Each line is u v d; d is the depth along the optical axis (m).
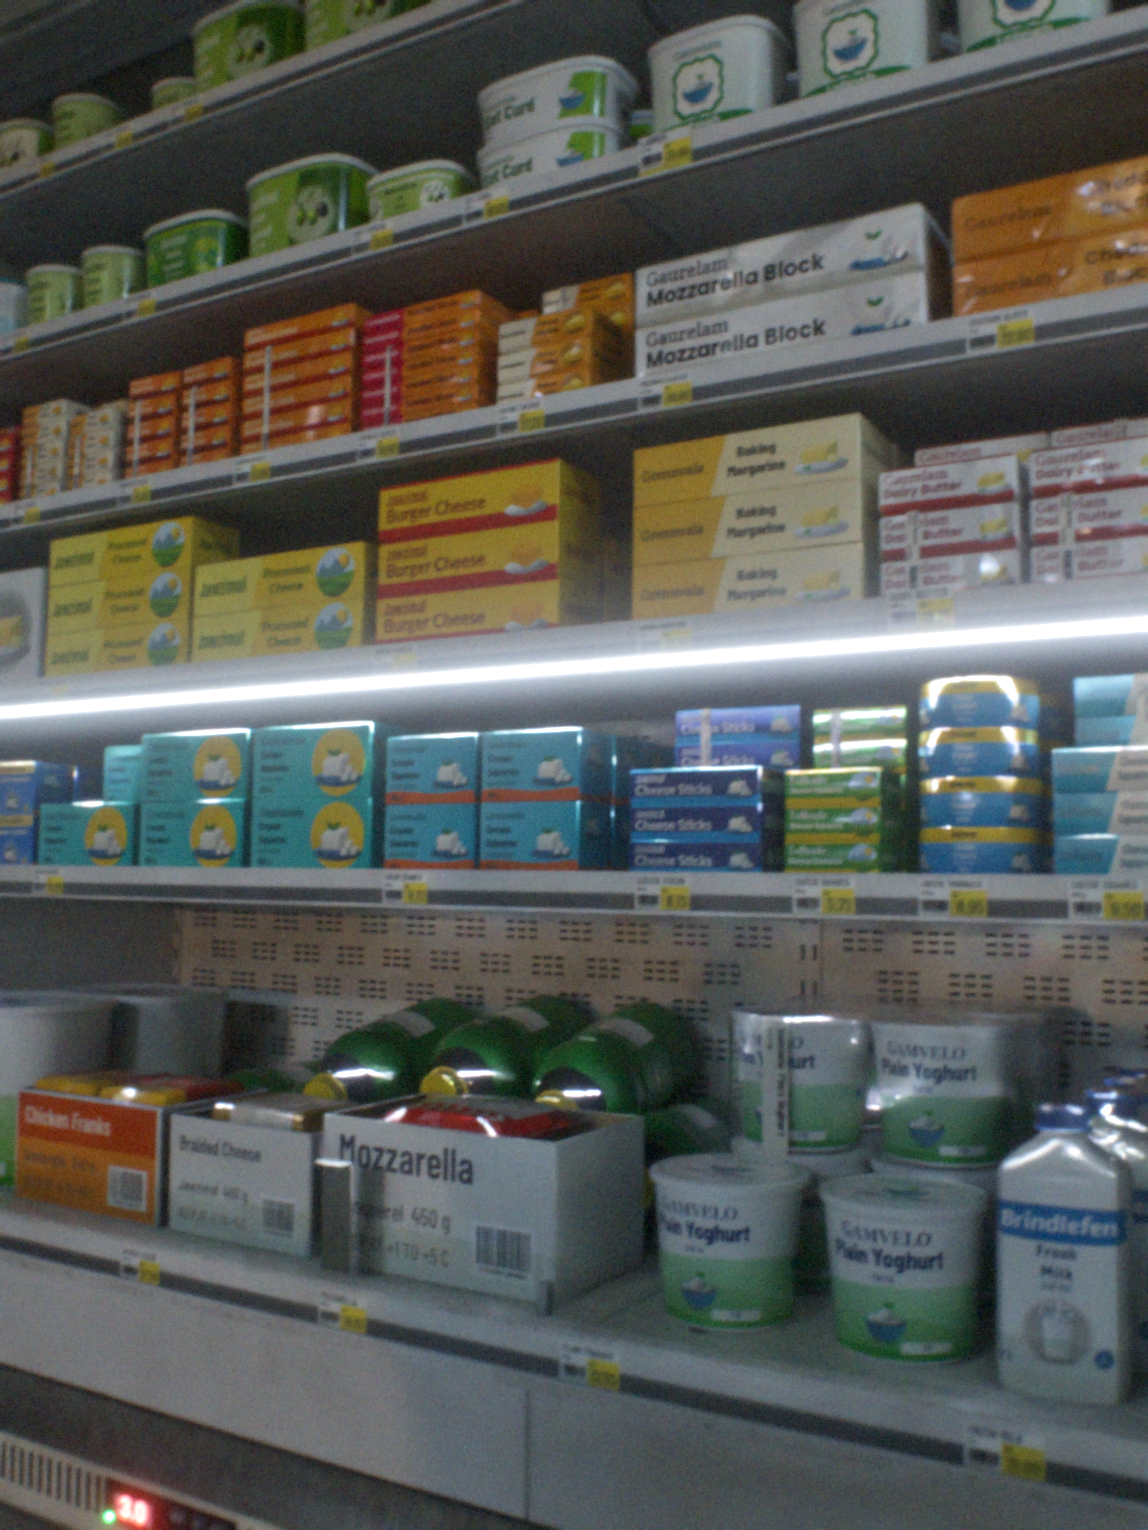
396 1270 1.561
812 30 1.435
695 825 1.422
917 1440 1.105
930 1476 1.099
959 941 1.840
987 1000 1.815
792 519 1.393
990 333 1.284
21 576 2.003
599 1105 1.952
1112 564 1.236
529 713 2.030
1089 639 1.355
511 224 1.597
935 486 1.324
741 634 1.391
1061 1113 1.233
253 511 1.920
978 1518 1.082
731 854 1.400
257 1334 1.472
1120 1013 1.730
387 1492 1.365
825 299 1.393
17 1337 1.665
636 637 1.452
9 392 2.201
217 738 1.779
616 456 1.653
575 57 1.577
